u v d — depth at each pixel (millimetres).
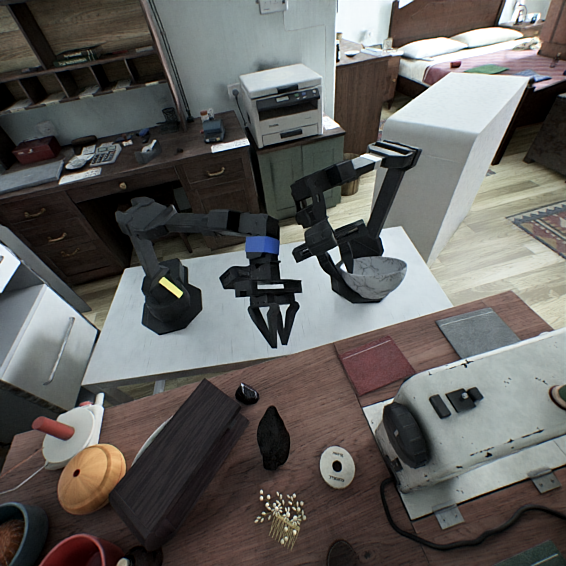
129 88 1579
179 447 465
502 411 323
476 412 325
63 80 1533
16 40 1501
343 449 530
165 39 1658
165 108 1864
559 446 510
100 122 1861
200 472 529
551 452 506
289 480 522
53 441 578
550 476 483
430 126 1177
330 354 679
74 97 1549
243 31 1721
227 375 672
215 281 1045
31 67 1523
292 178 1995
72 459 512
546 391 331
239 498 512
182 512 493
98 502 487
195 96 1893
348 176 540
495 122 1251
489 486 484
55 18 1481
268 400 623
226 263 1104
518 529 446
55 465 559
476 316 699
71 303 1432
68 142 1895
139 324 951
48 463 557
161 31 1590
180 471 444
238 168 1680
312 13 1741
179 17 1608
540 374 344
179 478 438
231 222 510
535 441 304
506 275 1670
